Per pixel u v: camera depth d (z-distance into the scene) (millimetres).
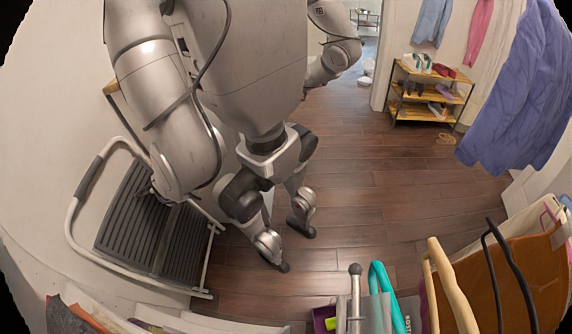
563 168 185
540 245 114
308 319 774
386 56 1308
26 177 166
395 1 965
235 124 302
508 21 675
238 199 411
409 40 1182
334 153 1424
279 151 404
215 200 446
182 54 220
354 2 4555
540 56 136
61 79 251
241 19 177
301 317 782
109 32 98
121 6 89
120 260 416
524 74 194
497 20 767
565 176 175
